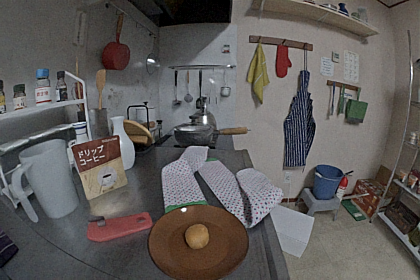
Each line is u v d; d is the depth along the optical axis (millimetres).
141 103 988
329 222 1142
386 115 1122
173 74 1210
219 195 280
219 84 1213
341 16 762
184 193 282
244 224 210
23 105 198
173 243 175
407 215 707
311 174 1392
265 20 1023
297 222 1033
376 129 1185
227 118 1291
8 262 61
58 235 147
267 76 1155
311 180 1411
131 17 652
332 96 1155
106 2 469
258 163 1394
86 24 412
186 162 349
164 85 1242
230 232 193
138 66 890
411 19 493
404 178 725
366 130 1204
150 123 561
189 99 1208
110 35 575
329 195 1123
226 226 203
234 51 1123
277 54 1082
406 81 823
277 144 1328
